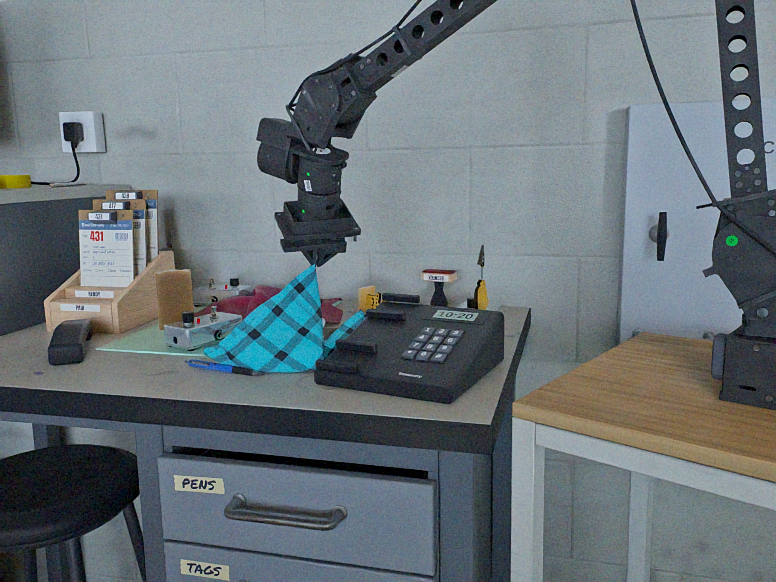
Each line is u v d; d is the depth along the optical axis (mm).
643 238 1164
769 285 672
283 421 804
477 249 1336
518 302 1333
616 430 645
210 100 1429
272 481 836
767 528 1285
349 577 831
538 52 1244
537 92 1256
